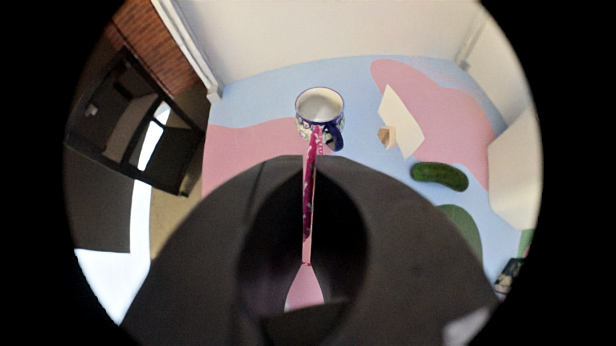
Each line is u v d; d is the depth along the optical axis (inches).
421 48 15.60
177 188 37.81
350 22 12.85
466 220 8.42
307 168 3.40
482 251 6.93
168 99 28.94
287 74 16.70
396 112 9.50
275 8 10.60
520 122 5.14
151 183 28.68
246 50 14.25
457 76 14.95
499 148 8.08
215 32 11.17
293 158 2.82
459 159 10.47
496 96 11.45
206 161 13.34
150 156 44.03
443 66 15.93
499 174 7.55
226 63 14.97
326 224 2.22
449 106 12.85
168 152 42.91
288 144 12.92
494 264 5.95
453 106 12.80
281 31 13.12
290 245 2.48
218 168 12.87
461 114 12.28
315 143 3.57
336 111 11.95
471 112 12.25
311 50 15.98
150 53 42.12
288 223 2.21
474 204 8.70
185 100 65.57
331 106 11.97
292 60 16.88
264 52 15.08
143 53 39.92
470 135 11.17
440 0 8.00
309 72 16.42
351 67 16.22
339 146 9.37
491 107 12.24
